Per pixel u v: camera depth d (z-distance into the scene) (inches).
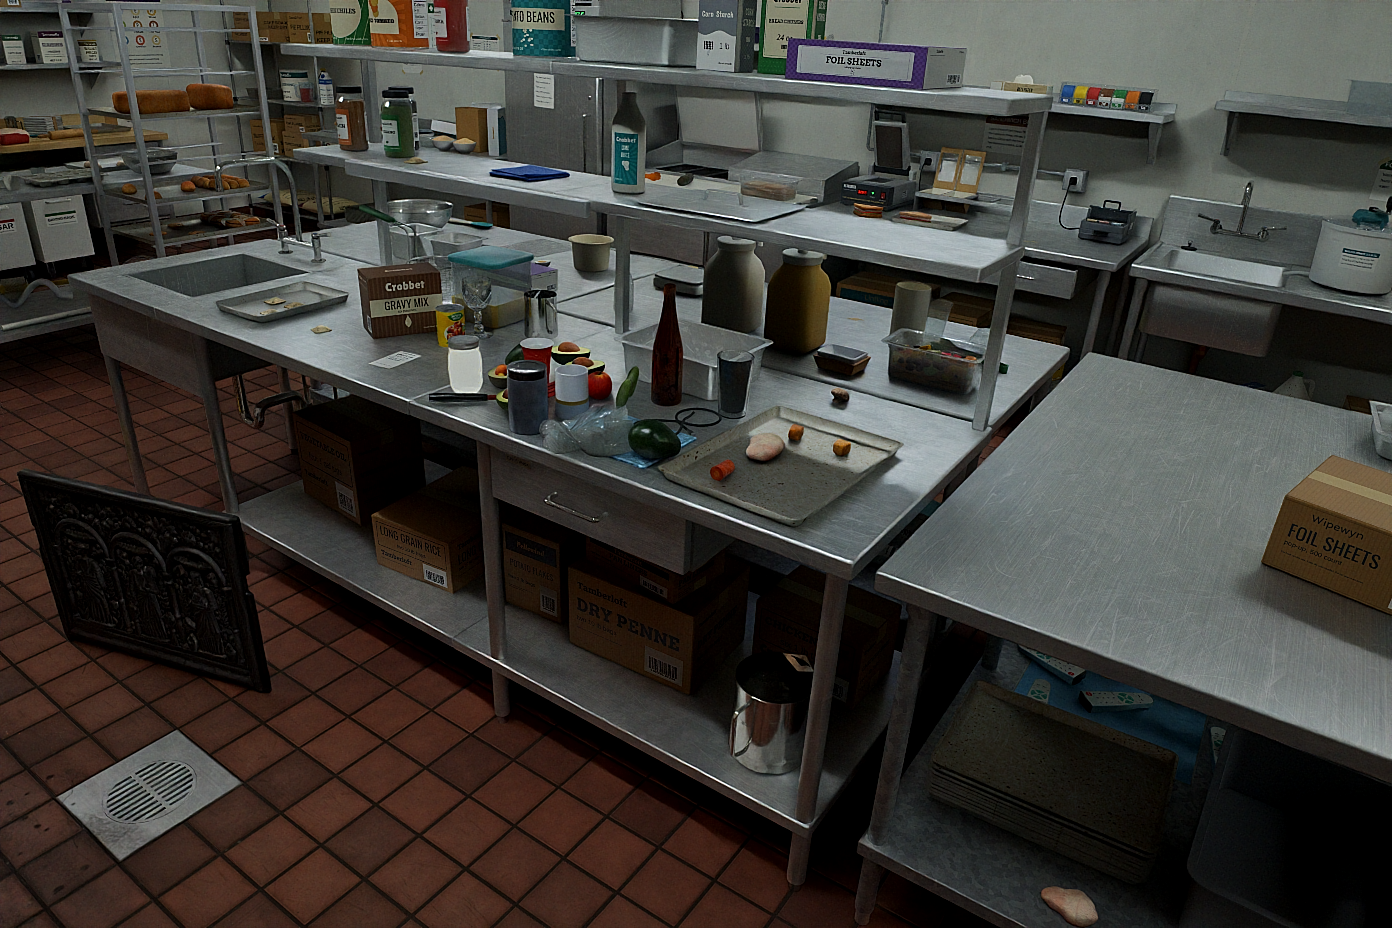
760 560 108.96
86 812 82.44
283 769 88.80
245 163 118.26
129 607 99.04
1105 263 151.82
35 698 95.62
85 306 189.77
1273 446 82.89
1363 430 87.70
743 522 65.64
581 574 90.63
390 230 129.01
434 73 265.13
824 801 77.23
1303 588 60.68
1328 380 164.72
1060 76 173.09
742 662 81.54
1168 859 71.33
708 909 77.00
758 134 208.12
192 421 162.01
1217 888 61.35
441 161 103.49
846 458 76.01
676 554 71.59
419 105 273.03
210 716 94.87
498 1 242.99
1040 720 80.85
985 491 71.80
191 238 173.53
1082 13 167.24
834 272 204.86
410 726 95.27
